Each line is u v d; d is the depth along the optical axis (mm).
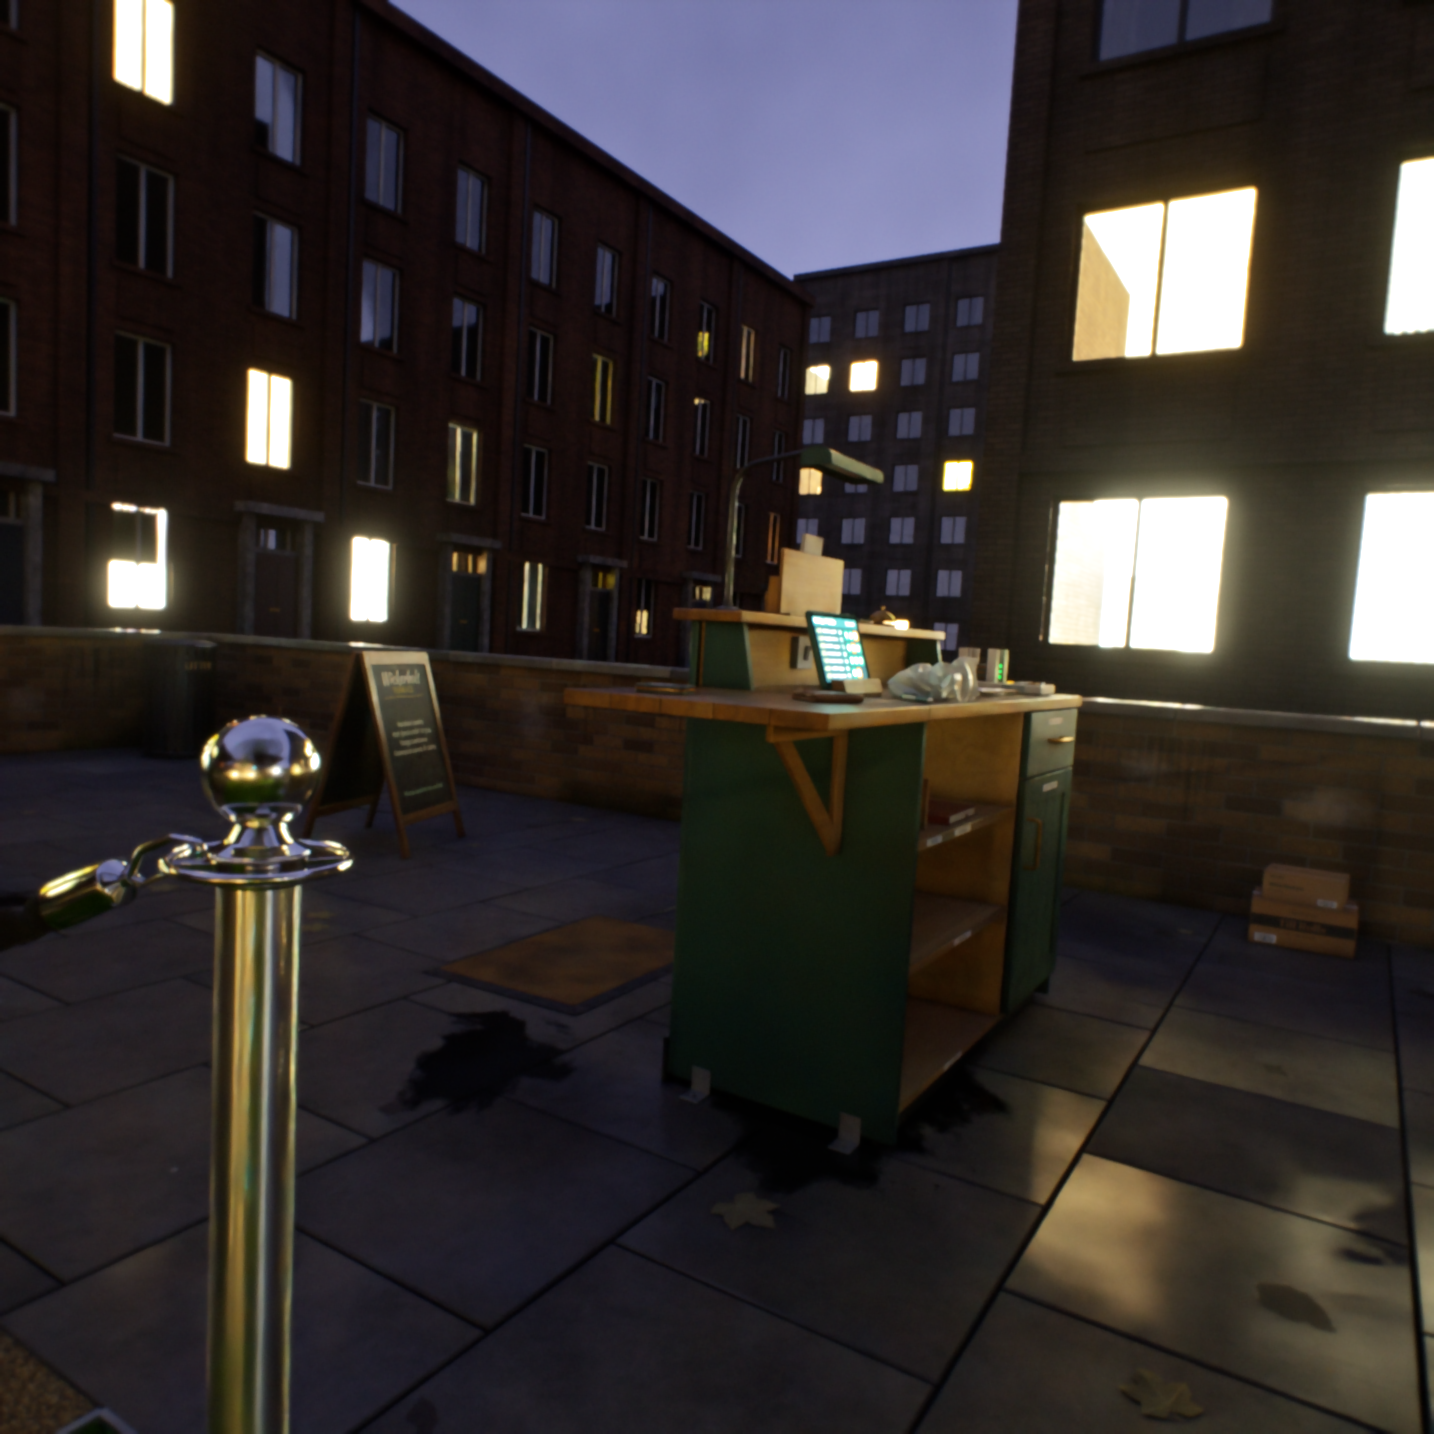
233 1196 664
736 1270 1762
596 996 3029
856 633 2454
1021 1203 2030
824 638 2300
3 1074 2336
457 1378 1472
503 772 6779
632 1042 2726
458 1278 1697
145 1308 1581
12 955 3123
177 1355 1486
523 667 6654
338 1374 1467
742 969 2370
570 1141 2175
